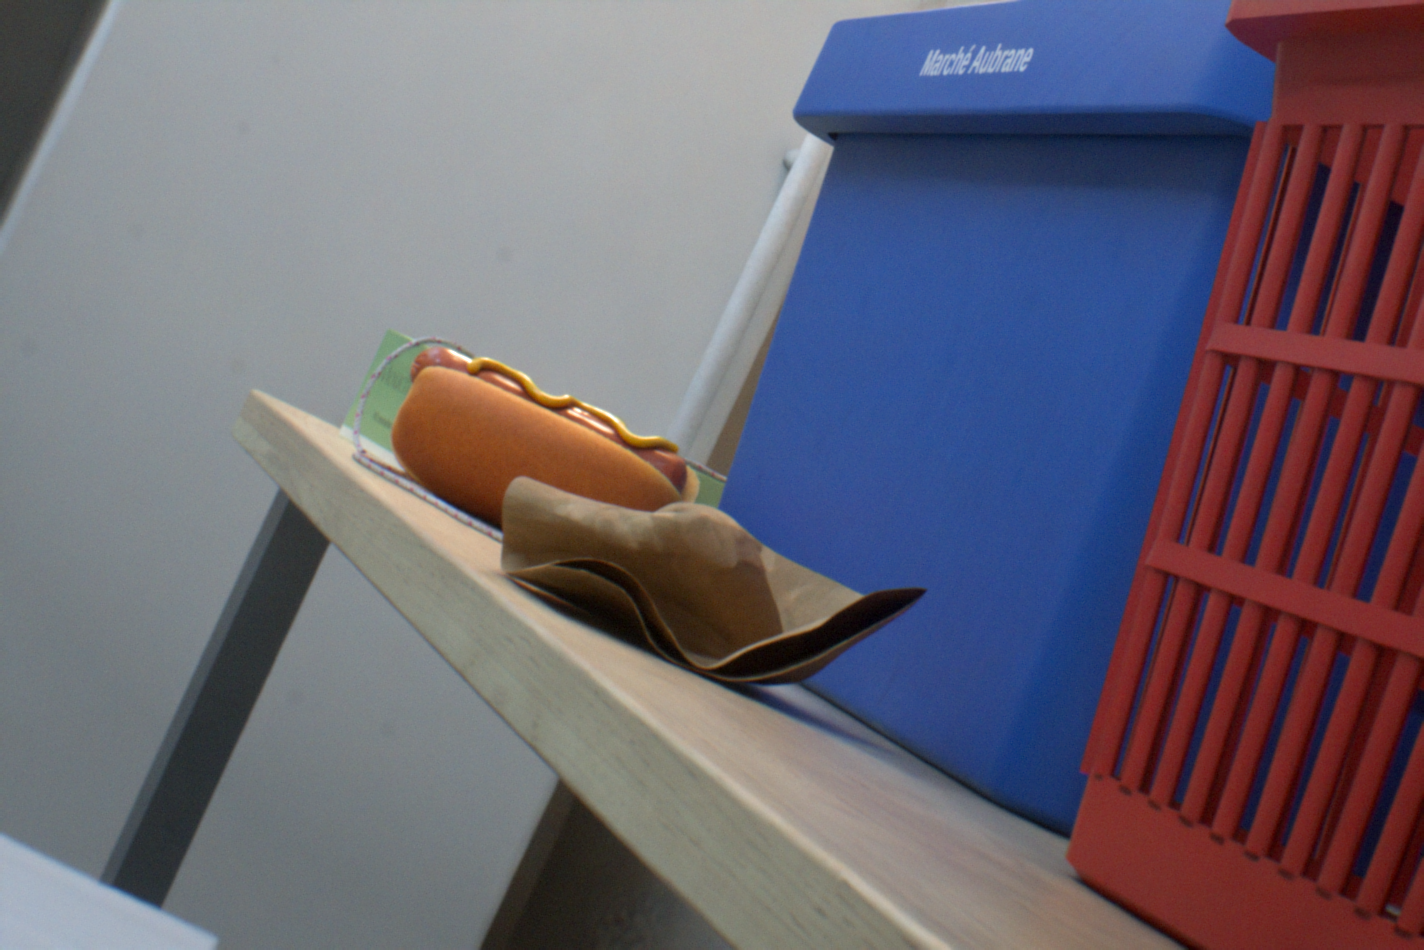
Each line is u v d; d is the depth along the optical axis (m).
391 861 2.456
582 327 2.521
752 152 2.568
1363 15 0.812
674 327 2.543
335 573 2.454
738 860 0.646
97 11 2.607
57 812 2.380
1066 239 1.128
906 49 1.332
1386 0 0.792
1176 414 0.998
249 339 2.443
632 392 2.531
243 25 2.451
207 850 2.413
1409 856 0.874
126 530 2.407
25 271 2.393
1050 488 1.053
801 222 2.578
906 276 1.284
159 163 2.427
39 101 3.038
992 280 1.185
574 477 1.382
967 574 1.094
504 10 2.513
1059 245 1.132
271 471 1.483
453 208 2.495
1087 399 1.052
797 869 0.613
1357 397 0.766
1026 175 1.193
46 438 2.392
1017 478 1.085
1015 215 1.188
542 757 0.822
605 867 2.967
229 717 1.611
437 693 2.474
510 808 2.487
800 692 1.174
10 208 2.401
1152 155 1.080
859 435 1.264
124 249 2.417
